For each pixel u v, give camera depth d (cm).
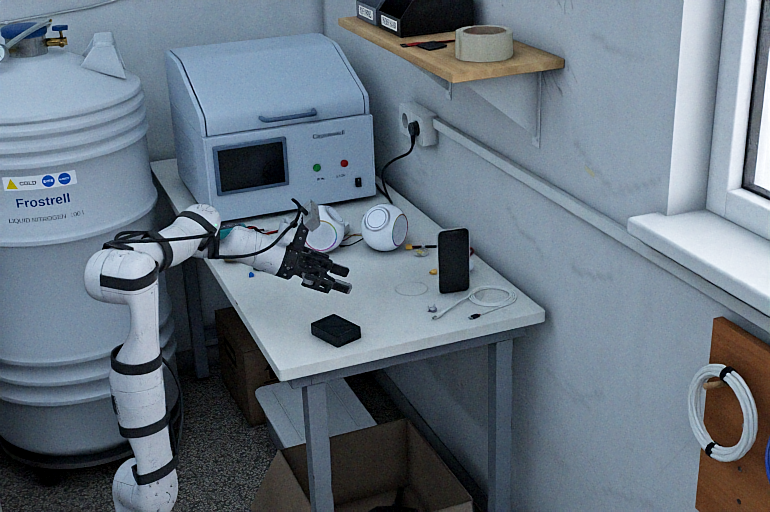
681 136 171.0
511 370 224.5
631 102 179.6
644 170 179.6
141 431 182.6
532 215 220.7
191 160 279.0
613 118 185.6
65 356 273.7
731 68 165.6
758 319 156.4
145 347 178.0
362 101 272.8
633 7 174.2
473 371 265.7
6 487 295.6
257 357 311.3
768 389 154.1
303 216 206.4
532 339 231.2
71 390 278.0
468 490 282.6
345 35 310.6
